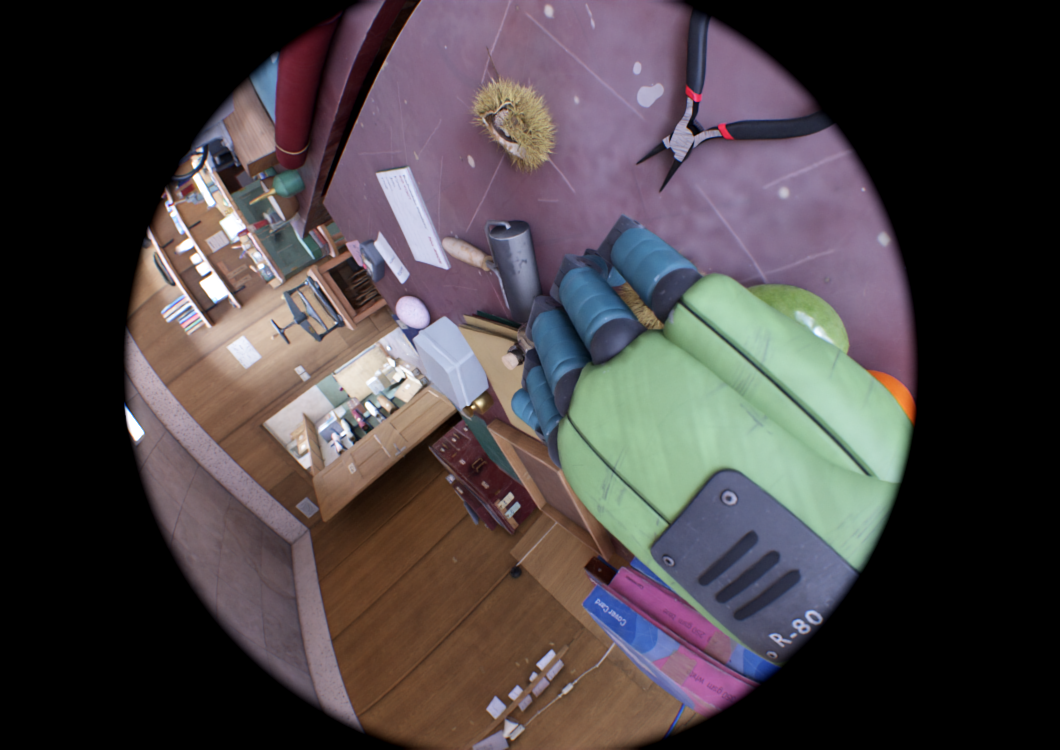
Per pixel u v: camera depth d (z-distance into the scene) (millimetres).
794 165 152
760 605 59
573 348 112
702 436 68
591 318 97
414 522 3448
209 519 2791
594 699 1646
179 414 3141
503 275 348
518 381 524
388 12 263
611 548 820
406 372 5961
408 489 3946
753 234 190
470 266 475
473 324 529
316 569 3449
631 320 92
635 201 236
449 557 2902
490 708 1788
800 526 54
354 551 3451
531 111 223
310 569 3467
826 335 159
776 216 175
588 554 2372
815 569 52
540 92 231
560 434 102
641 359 79
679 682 393
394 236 615
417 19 256
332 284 3349
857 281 160
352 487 3590
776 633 57
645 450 76
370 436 4298
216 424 3384
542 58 212
